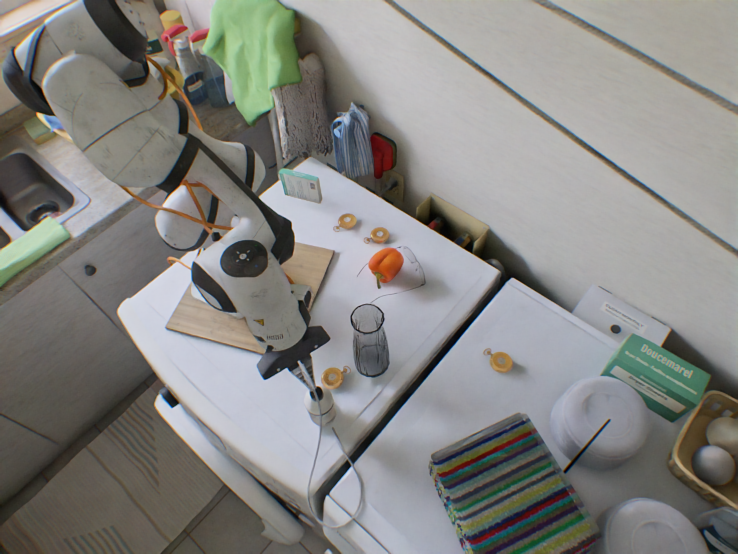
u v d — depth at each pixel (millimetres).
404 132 1391
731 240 954
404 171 1512
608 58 883
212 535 1859
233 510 1904
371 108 1417
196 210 924
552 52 946
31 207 1745
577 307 1242
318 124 1475
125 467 2000
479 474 904
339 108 1519
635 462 1024
